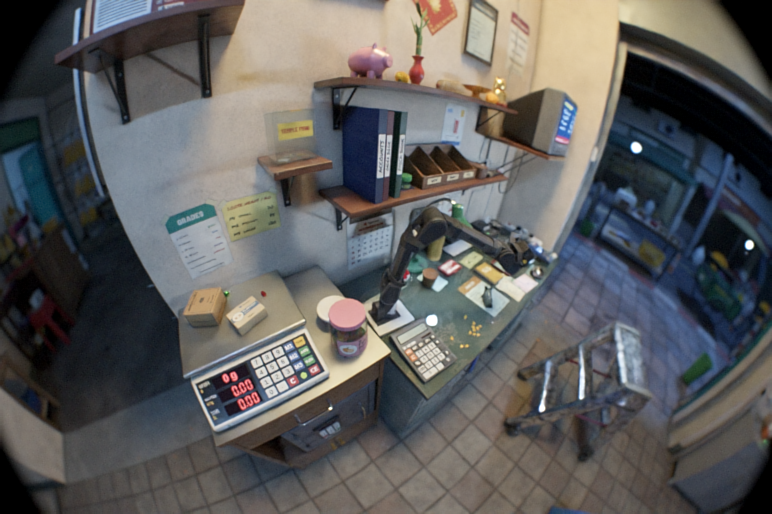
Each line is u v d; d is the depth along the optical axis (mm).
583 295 2166
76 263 1352
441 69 698
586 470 852
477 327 864
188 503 602
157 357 1253
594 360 1515
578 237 3297
